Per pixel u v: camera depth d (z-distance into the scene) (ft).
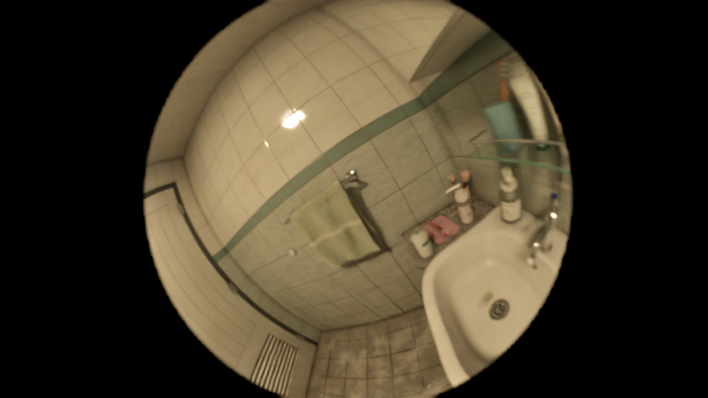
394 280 2.430
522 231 0.617
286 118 1.707
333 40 1.309
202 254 1.761
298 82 1.546
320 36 1.270
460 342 0.490
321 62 1.449
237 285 2.225
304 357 2.052
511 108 0.373
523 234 0.592
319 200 1.743
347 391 0.964
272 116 1.693
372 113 1.678
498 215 0.964
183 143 1.587
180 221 1.456
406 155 1.814
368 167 1.878
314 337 2.937
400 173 1.884
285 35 1.201
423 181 1.900
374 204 2.014
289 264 2.417
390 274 2.382
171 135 0.993
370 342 2.386
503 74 0.256
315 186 1.971
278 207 2.084
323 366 1.899
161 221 0.848
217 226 2.320
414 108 1.625
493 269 0.876
